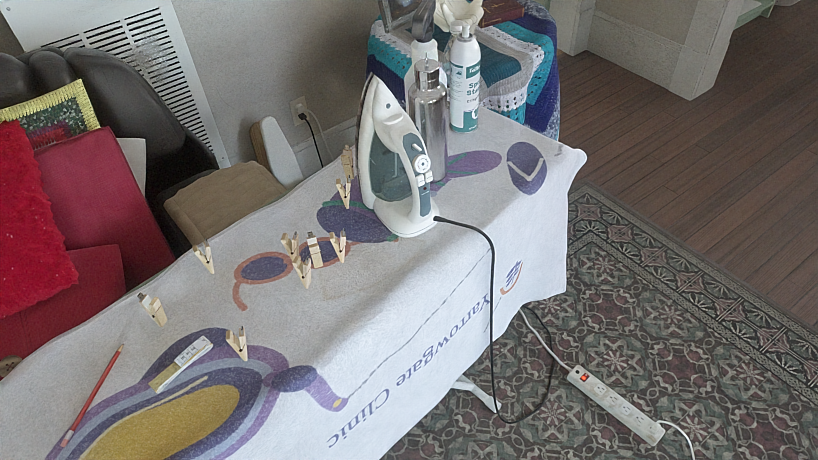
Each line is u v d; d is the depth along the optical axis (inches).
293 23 81.08
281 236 43.16
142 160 56.46
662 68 113.20
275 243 42.69
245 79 81.51
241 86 81.76
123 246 48.91
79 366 36.24
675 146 102.19
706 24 101.70
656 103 111.45
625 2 113.89
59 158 46.11
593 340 75.48
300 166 95.99
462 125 49.97
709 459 64.07
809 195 91.92
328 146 97.24
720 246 85.64
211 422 32.96
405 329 40.04
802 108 107.92
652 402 69.09
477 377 72.72
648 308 78.45
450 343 46.89
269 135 83.18
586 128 107.24
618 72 119.74
